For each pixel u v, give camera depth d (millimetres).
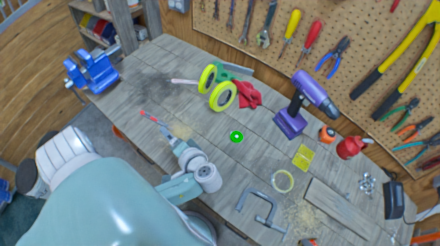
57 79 1274
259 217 528
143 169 1504
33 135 1302
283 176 613
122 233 121
